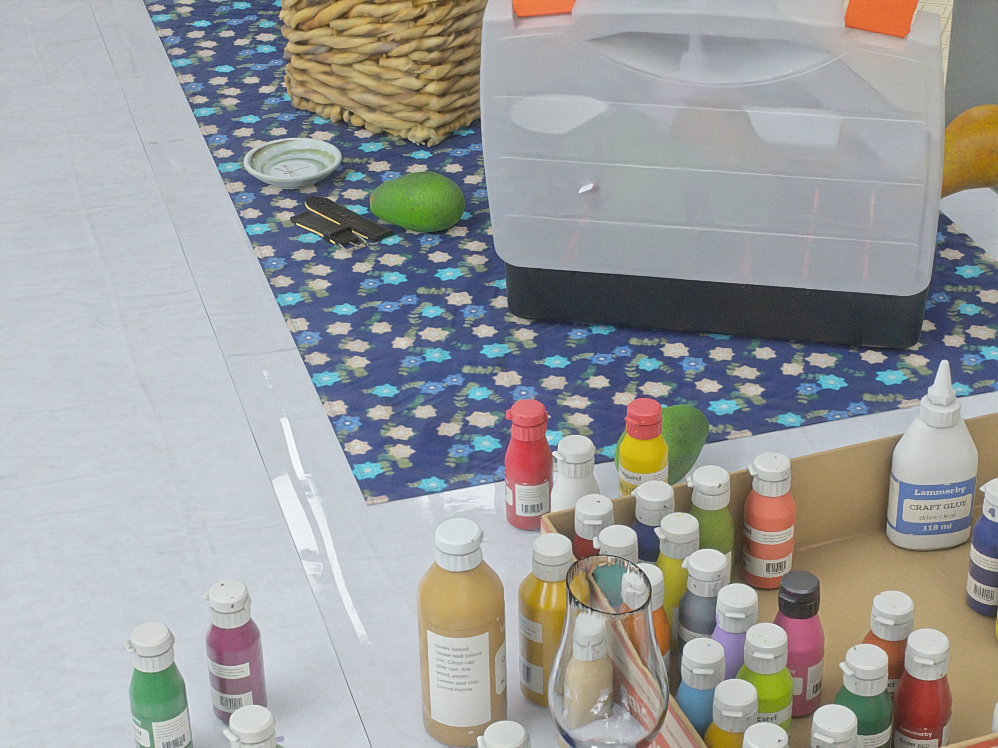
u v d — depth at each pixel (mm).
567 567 1341
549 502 1554
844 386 1729
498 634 1319
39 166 2143
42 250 1980
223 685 1358
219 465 1650
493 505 1593
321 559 1536
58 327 1850
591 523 1398
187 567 1533
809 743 1343
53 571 1532
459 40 2130
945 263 1912
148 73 2352
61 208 2057
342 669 1423
